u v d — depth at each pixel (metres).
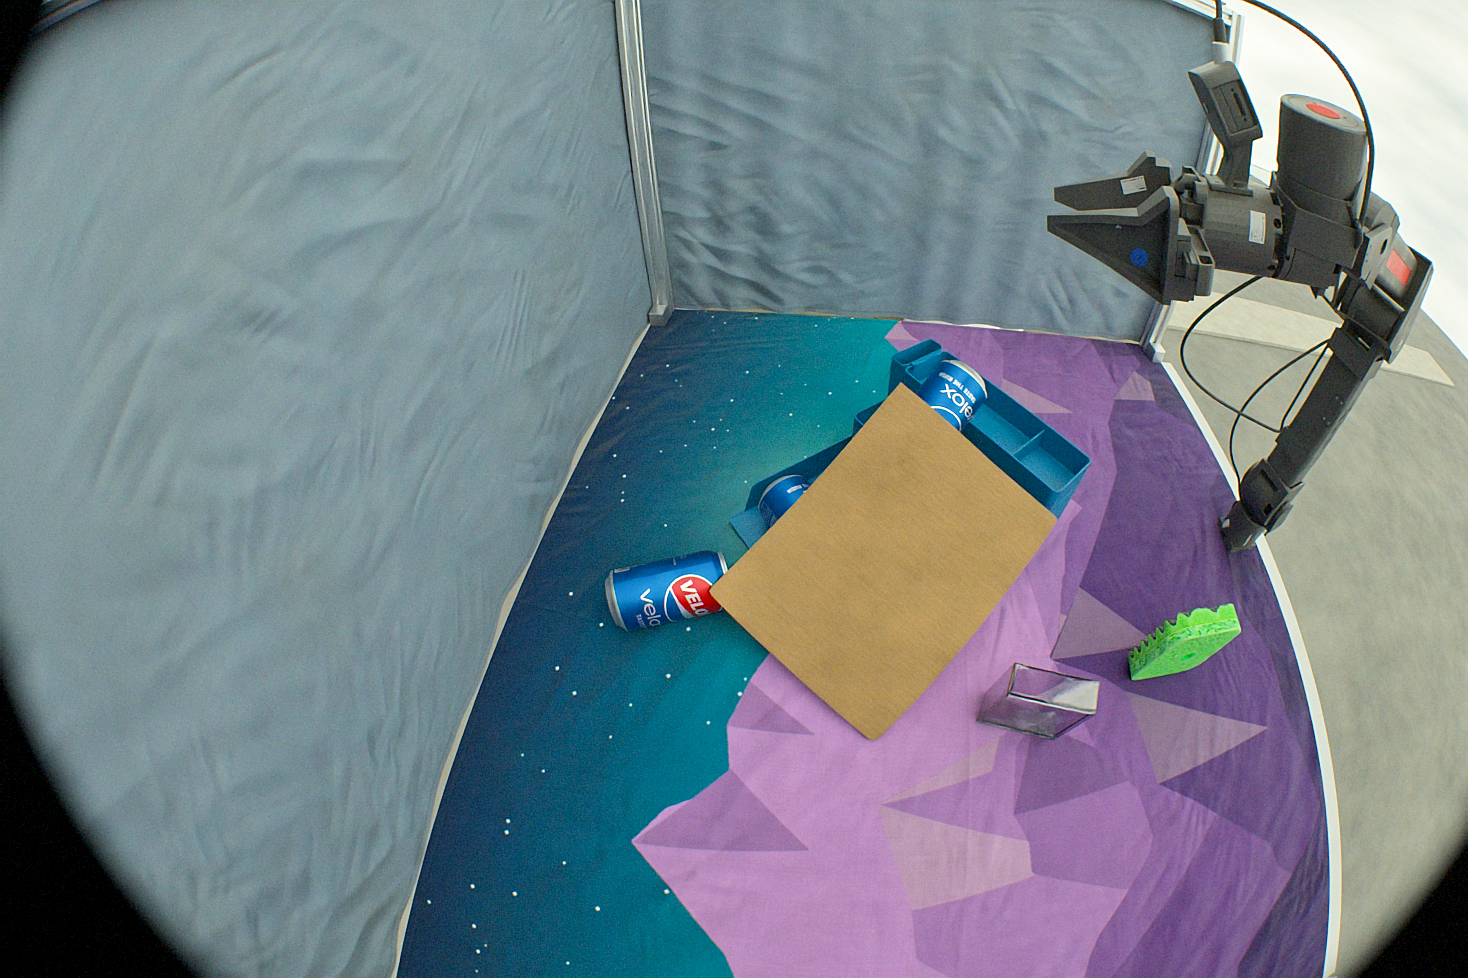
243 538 0.185
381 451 0.323
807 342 0.863
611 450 0.682
